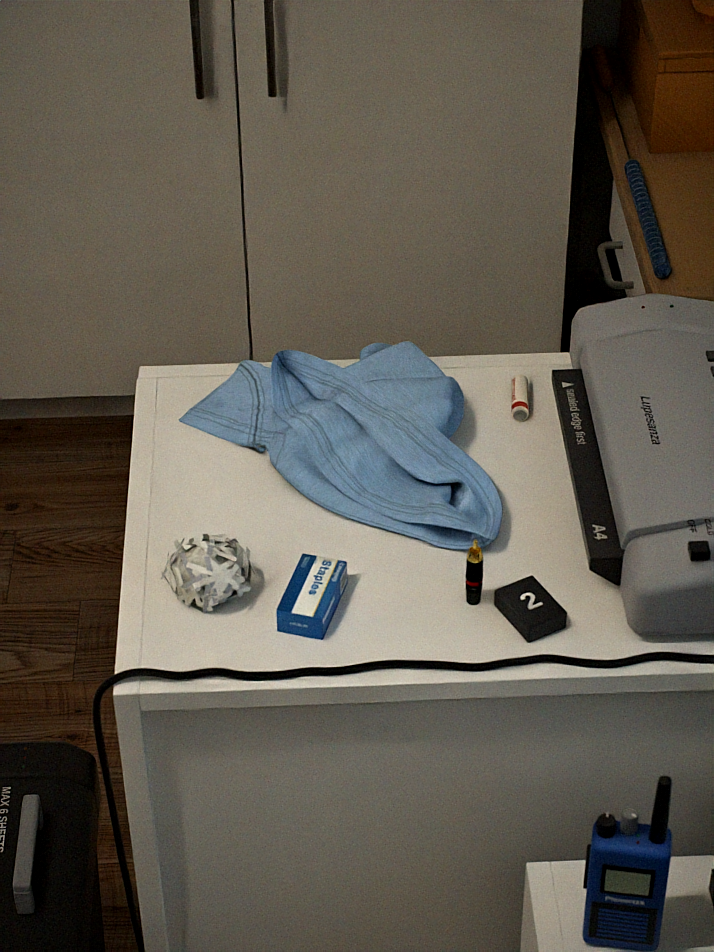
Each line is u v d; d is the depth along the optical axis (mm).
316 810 1502
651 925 1370
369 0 2516
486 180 2690
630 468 1495
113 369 2862
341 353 2862
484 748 1467
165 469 1598
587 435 1573
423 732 1453
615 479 1492
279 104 2604
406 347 1693
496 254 2766
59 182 2663
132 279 2766
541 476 1587
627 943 1388
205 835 1515
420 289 2798
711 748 1478
